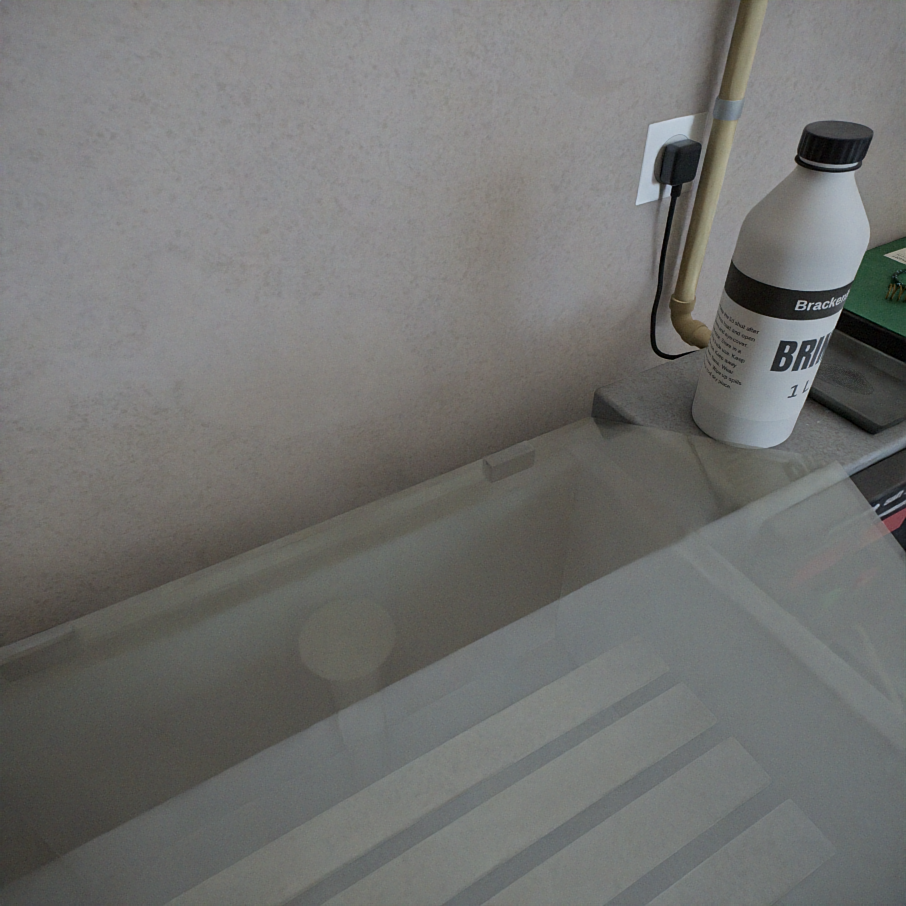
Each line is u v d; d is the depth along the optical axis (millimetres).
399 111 574
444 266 683
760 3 651
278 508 754
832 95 823
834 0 743
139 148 496
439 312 712
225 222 554
